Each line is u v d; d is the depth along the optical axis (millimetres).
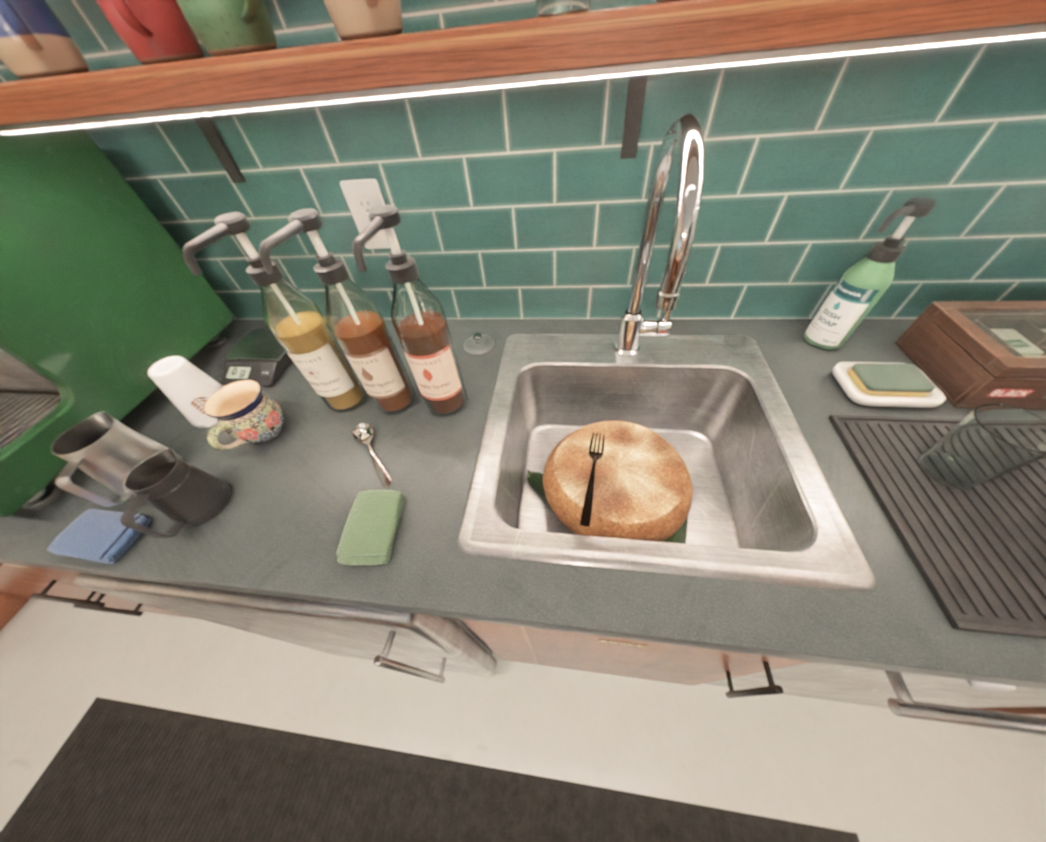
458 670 1000
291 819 935
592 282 701
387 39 313
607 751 975
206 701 1124
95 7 482
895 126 479
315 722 1068
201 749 1044
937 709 484
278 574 450
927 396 537
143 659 1218
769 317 714
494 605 406
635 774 942
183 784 997
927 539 411
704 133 508
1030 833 827
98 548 471
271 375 697
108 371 590
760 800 894
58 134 521
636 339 647
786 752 946
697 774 933
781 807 884
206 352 799
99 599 798
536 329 756
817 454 502
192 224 707
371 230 360
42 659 1244
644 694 1049
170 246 671
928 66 435
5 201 476
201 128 570
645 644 573
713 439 722
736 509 616
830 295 601
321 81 340
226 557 471
